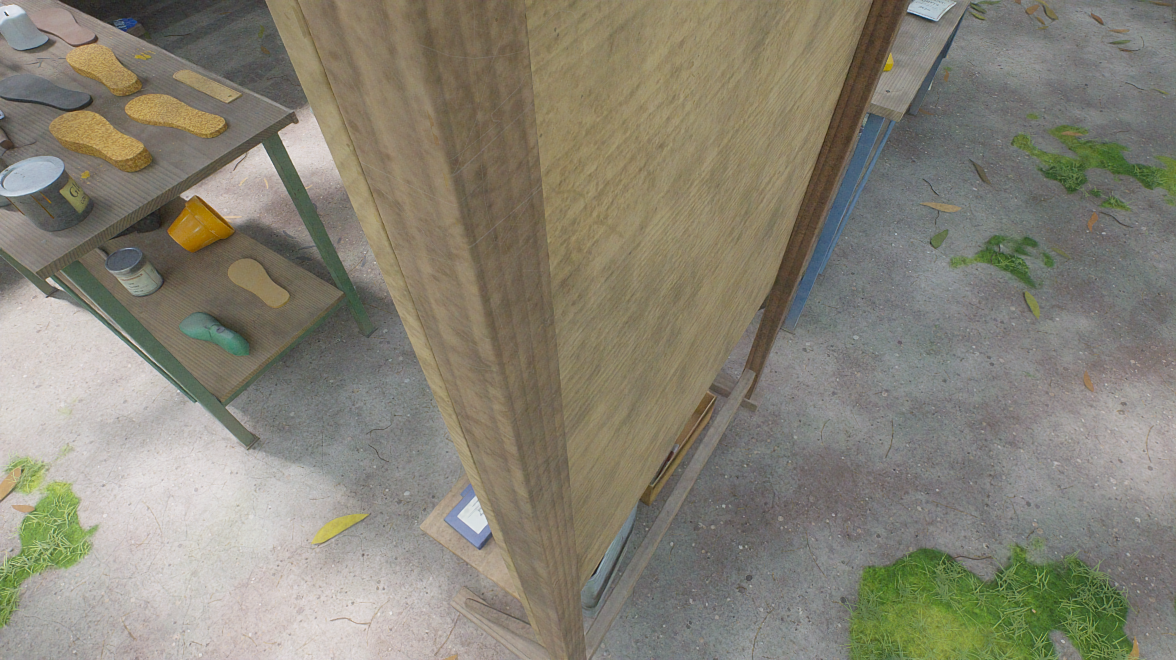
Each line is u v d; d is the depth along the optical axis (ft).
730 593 4.813
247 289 5.721
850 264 6.903
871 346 6.228
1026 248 7.045
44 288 6.584
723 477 5.388
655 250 1.725
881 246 7.070
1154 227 7.246
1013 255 6.980
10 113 4.285
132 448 5.563
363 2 0.484
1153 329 6.350
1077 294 6.634
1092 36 9.863
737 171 2.119
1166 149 8.124
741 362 6.113
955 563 4.943
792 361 6.119
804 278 5.719
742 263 3.007
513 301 0.813
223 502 5.260
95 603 4.777
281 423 5.713
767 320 4.790
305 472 5.423
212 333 5.177
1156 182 7.729
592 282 1.425
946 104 8.744
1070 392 5.902
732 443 5.584
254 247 6.062
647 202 1.500
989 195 7.588
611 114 1.133
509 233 0.727
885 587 4.839
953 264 6.899
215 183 7.746
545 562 1.633
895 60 4.432
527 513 1.348
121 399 5.869
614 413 2.155
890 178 7.785
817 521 5.154
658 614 4.722
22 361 6.134
